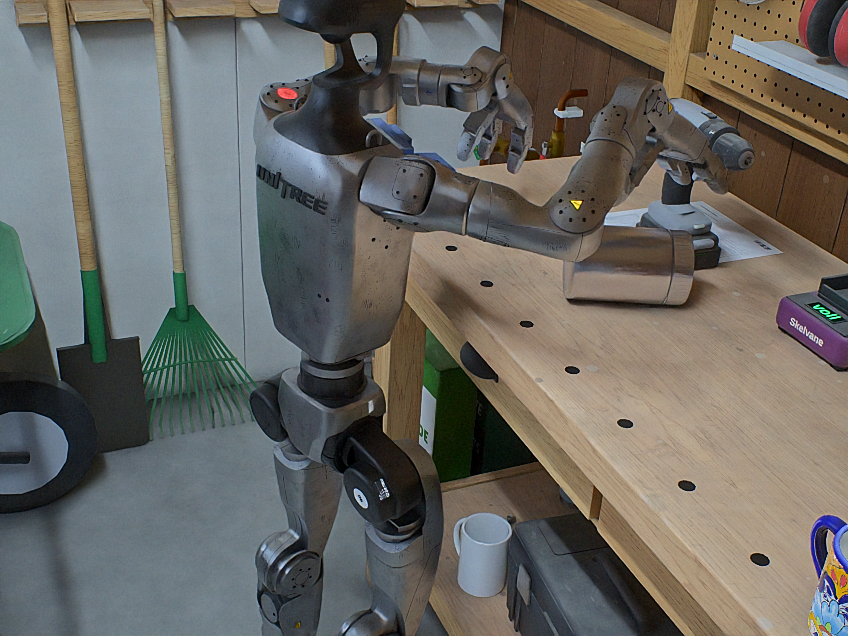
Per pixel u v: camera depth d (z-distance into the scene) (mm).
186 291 2517
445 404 2148
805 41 1522
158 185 2507
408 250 1329
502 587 1874
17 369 2586
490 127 1664
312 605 1794
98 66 2326
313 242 1287
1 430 2223
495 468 2299
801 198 1790
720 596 1008
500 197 1187
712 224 1737
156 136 2450
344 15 1179
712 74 1835
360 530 2369
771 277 1579
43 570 2205
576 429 1217
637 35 2066
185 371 2604
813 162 1753
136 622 2095
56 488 2343
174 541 2304
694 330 1425
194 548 2288
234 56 2434
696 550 1040
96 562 2235
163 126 2349
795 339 1419
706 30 1919
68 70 2233
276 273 1384
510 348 1357
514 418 1492
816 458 1185
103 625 2084
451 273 1531
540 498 2110
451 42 2630
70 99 2252
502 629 1799
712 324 1442
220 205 2593
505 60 1516
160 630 2081
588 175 1194
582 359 1343
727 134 1472
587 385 1290
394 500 1419
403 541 1486
